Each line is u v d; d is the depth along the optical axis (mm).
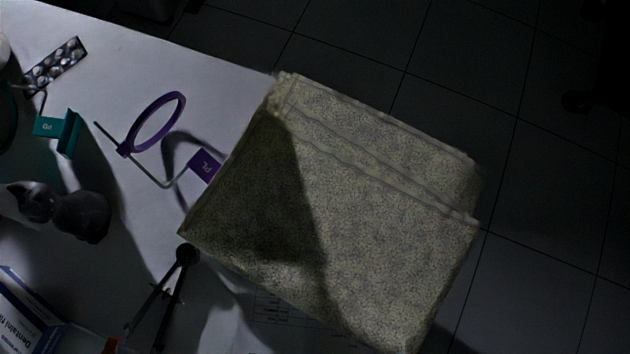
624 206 1301
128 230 375
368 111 402
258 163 363
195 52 430
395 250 356
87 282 361
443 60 1455
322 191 370
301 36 1479
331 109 402
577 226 1281
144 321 352
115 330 349
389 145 392
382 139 394
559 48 1484
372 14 1511
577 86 1436
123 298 357
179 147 399
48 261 365
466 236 358
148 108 333
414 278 348
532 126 1384
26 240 371
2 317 311
